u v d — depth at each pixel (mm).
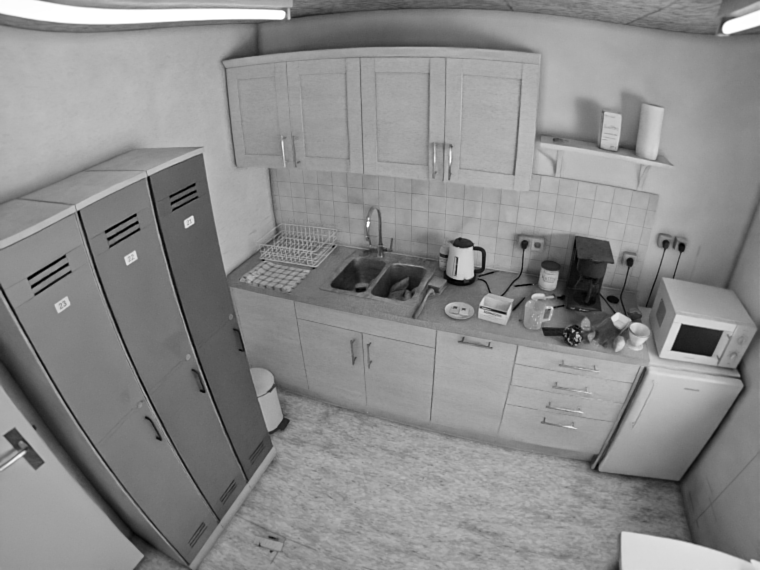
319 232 2741
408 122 1880
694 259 1958
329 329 2319
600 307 2009
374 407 2514
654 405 1779
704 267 1952
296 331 2423
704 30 1354
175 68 1714
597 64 1712
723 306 1659
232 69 2022
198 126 1971
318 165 2139
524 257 2335
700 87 1559
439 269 2443
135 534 1787
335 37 2088
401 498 2121
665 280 1886
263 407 2393
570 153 1979
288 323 2414
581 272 1966
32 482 1162
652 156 1680
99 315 1137
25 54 1072
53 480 1233
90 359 1111
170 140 1812
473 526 1943
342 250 2672
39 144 1173
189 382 1598
